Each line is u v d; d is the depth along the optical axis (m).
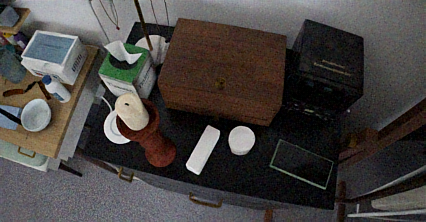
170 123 0.651
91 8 0.723
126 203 1.438
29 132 0.810
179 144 0.632
